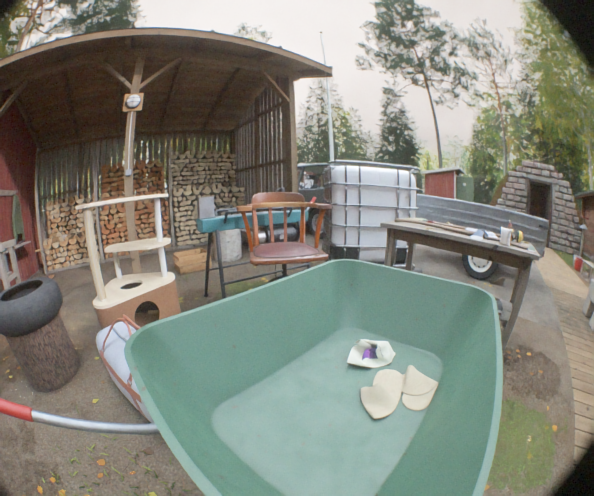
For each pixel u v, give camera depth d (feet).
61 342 2.579
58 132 7.836
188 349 1.616
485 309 1.569
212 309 1.823
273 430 1.404
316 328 2.548
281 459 1.134
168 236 11.981
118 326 2.978
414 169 6.778
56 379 2.210
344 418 1.469
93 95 7.030
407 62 22.968
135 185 11.246
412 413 1.356
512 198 14.951
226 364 1.790
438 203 8.271
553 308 3.302
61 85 4.987
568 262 6.721
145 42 5.090
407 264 6.248
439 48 19.005
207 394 1.602
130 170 6.429
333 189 7.665
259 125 12.151
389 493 0.649
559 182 8.825
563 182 8.311
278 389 1.860
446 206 7.967
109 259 10.290
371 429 1.307
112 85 7.138
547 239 11.562
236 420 1.493
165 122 12.314
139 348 1.282
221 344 1.805
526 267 2.419
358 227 7.597
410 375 1.695
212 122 14.084
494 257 3.089
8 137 3.825
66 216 9.442
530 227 4.687
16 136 4.509
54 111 6.174
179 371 1.501
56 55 2.641
